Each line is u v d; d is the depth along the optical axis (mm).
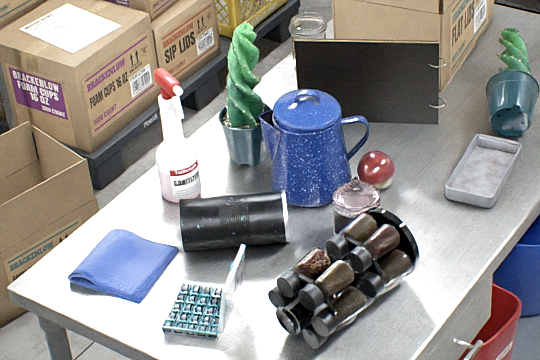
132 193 2470
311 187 2359
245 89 2405
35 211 3412
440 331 2101
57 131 3979
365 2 2636
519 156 2457
